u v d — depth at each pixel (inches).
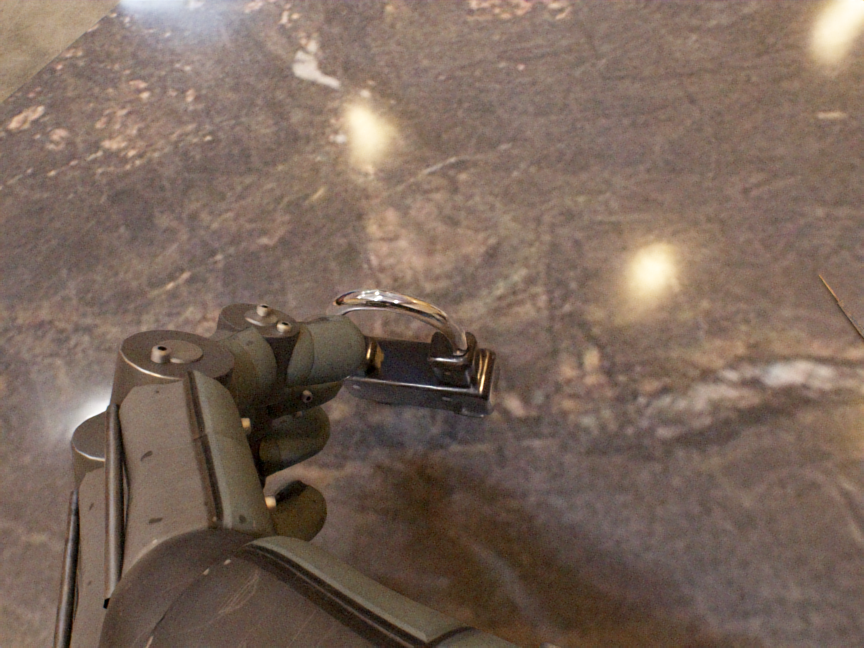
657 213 10.46
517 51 12.61
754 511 8.27
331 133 12.50
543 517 8.67
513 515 8.75
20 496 10.17
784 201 10.16
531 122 11.76
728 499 8.38
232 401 3.67
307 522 6.79
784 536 8.09
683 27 12.14
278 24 14.23
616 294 9.94
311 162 12.26
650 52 12.01
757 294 9.55
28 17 71.93
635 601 8.05
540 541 8.54
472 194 11.27
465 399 8.50
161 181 12.71
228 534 2.59
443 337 7.94
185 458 3.04
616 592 8.12
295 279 11.12
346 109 12.72
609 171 10.98
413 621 2.24
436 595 8.47
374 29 13.62
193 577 2.34
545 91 12.03
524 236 10.70
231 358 3.96
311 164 12.24
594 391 9.32
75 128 13.84
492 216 10.99
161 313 11.28
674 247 10.13
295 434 6.58
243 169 12.48
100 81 14.40
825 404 8.70
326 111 12.79
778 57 11.43
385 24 13.63
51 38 69.52
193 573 2.36
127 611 2.30
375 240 11.19
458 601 8.39
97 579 3.49
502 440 9.23
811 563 7.91
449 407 8.96
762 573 7.95
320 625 2.12
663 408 9.04
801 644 7.57
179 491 2.82
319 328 5.01
